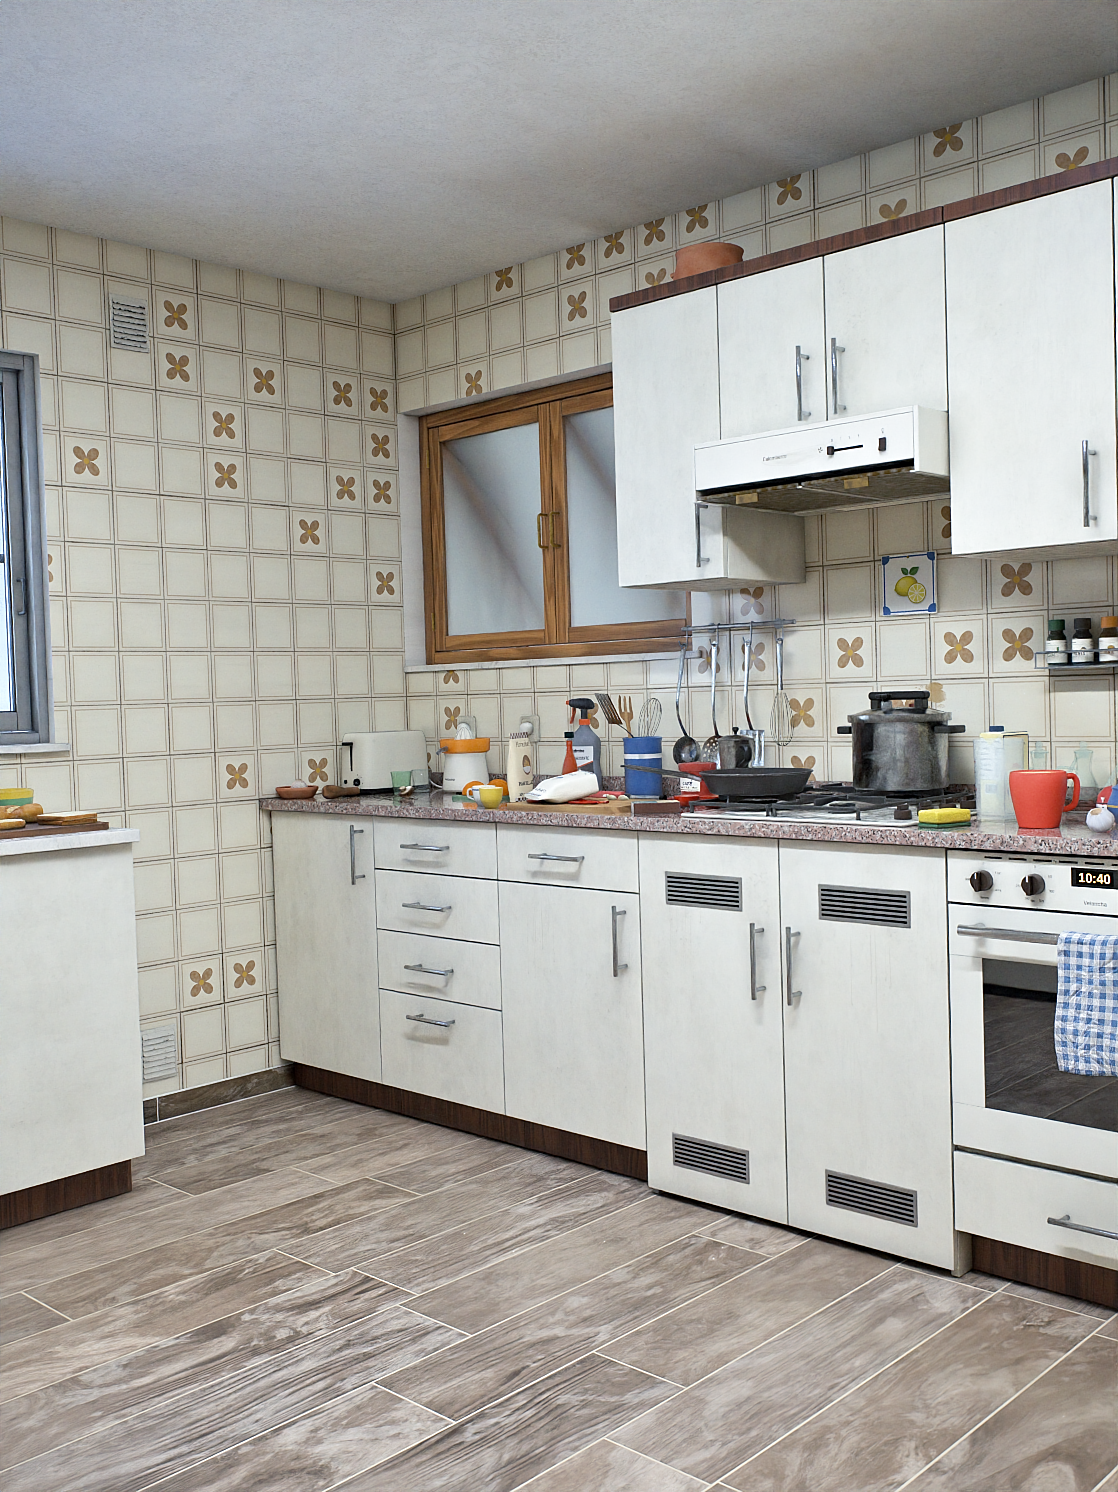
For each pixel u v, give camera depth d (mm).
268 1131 4043
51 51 2888
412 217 3949
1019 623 3351
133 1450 2329
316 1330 2754
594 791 3669
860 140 3489
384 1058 4096
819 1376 2509
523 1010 3701
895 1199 2974
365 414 4724
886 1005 2970
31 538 3928
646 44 2937
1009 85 3193
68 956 3376
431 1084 3961
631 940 3439
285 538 4496
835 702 3702
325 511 4607
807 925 3094
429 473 4865
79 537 3997
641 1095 3439
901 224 3116
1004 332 2973
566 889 3578
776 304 3352
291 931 4373
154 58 2933
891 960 2957
